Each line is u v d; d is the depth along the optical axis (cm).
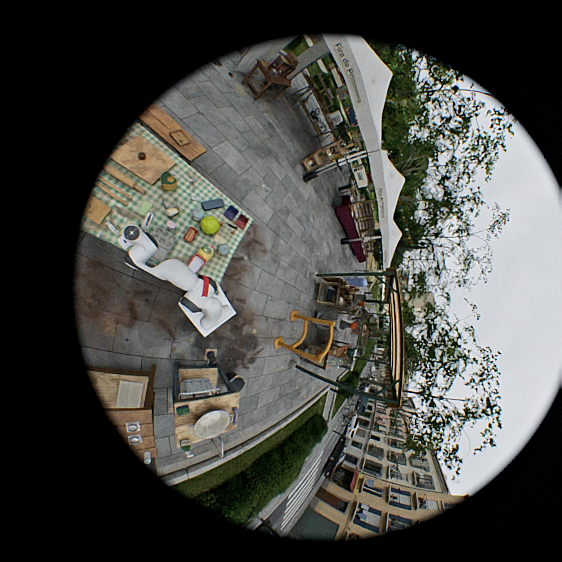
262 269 189.5
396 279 214.1
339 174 502.9
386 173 225.1
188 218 52.8
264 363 187.4
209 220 59.3
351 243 635.8
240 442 106.2
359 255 673.5
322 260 373.7
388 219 347.2
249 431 128.7
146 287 54.4
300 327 284.6
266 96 94.3
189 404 42.4
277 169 185.2
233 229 86.4
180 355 78.4
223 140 83.9
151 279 58.7
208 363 106.0
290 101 149.0
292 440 187.5
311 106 230.7
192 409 42.8
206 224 58.6
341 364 239.6
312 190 303.5
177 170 34.9
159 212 34.7
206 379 72.4
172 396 55.6
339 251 502.5
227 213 78.6
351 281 570.1
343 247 547.8
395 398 145.5
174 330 77.4
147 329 52.5
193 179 47.1
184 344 84.8
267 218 187.5
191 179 45.8
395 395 155.1
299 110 188.3
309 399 314.9
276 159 176.6
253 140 122.1
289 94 135.1
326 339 414.7
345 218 439.6
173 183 34.0
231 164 109.0
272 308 210.5
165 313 70.7
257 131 120.5
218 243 76.6
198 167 74.3
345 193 584.0
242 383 127.6
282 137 172.3
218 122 64.1
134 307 43.3
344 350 360.8
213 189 62.9
